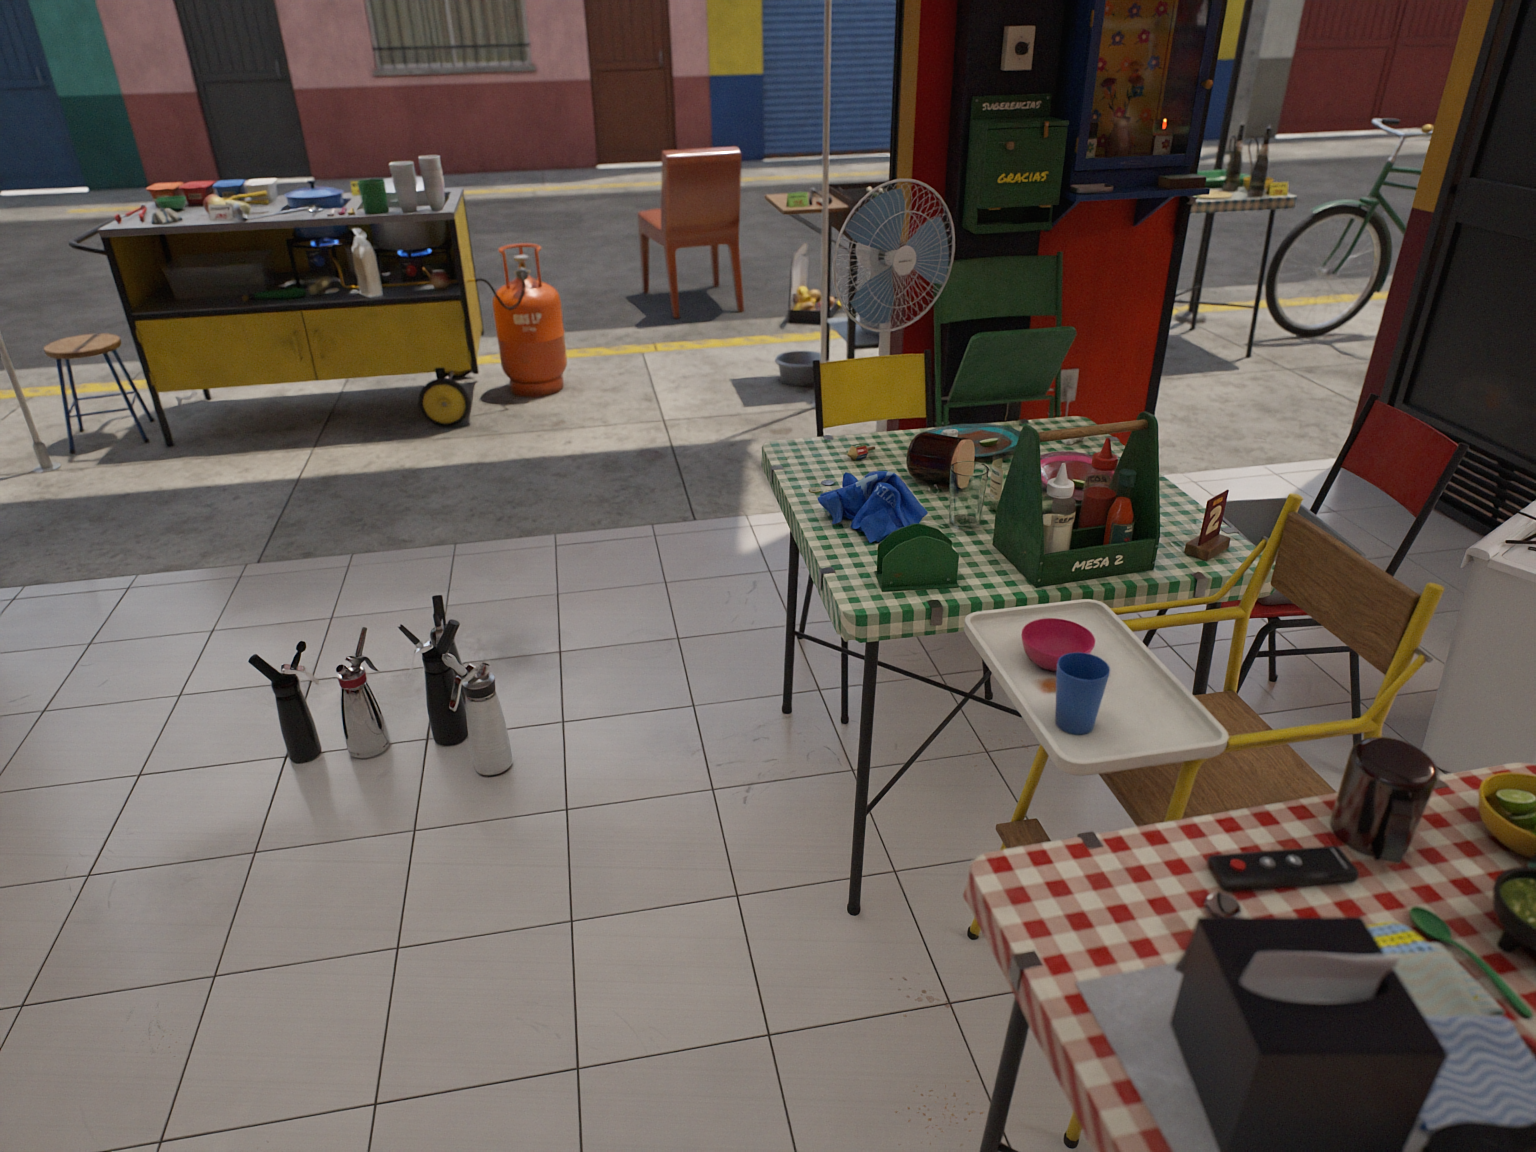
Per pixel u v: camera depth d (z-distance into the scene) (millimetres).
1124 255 3418
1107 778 1613
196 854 2318
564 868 2260
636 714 2742
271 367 4402
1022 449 1777
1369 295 5529
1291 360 5243
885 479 2020
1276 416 4563
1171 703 1468
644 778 2517
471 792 2483
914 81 3057
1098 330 3530
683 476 4104
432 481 4105
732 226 6057
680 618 3165
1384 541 3521
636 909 2155
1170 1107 958
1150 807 1547
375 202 4198
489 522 3772
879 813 2395
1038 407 3627
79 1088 1819
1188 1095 968
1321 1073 850
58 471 4262
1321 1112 875
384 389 5098
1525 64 3208
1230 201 4838
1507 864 1217
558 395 4975
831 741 2629
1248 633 3035
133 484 4132
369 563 3513
